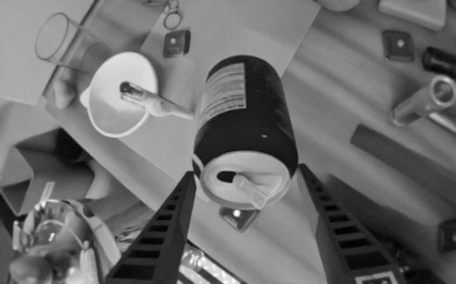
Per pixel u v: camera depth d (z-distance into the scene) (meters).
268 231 0.320
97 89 0.374
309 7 0.320
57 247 0.762
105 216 0.837
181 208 0.140
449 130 0.253
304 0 0.322
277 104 0.169
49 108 0.437
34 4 0.332
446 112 0.250
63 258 0.753
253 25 0.339
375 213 0.287
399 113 0.249
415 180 0.268
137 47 0.388
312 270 0.302
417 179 0.268
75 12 0.407
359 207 0.292
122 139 0.384
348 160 0.299
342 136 0.303
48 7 0.357
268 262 0.317
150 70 0.349
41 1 0.340
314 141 0.312
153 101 0.254
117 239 0.804
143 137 0.374
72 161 1.355
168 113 0.292
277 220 0.318
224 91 0.172
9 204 1.101
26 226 0.822
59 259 0.758
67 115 0.421
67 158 1.362
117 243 0.794
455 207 0.258
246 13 0.343
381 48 0.293
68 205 0.762
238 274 0.327
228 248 0.332
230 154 0.141
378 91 0.293
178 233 0.130
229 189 0.167
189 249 1.201
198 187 0.347
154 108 0.263
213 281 1.257
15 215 1.131
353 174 0.297
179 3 0.373
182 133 0.357
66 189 1.306
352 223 0.114
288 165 0.152
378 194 0.287
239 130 0.144
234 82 0.176
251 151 0.140
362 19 0.301
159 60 0.375
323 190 0.141
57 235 0.764
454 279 0.250
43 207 0.797
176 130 0.360
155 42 0.379
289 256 0.311
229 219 0.329
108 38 0.407
